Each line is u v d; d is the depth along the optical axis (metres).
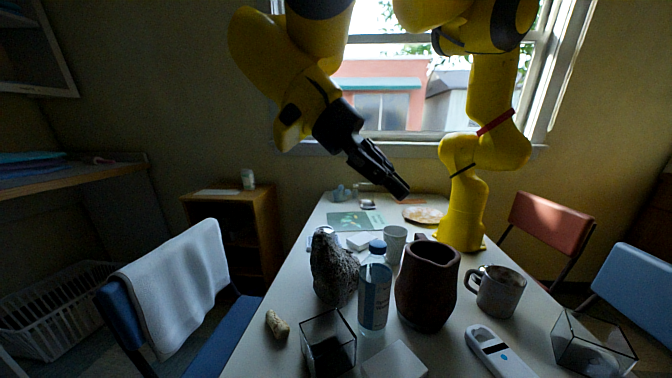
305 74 0.300
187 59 1.219
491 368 0.393
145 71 1.259
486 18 0.433
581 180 1.320
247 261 1.495
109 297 0.467
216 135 1.373
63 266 1.522
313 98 0.301
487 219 1.462
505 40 0.439
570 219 0.914
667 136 1.197
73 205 1.562
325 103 0.309
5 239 1.268
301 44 0.325
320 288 0.513
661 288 0.565
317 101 0.302
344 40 0.333
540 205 1.047
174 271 0.613
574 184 1.332
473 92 0.587
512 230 1.480
